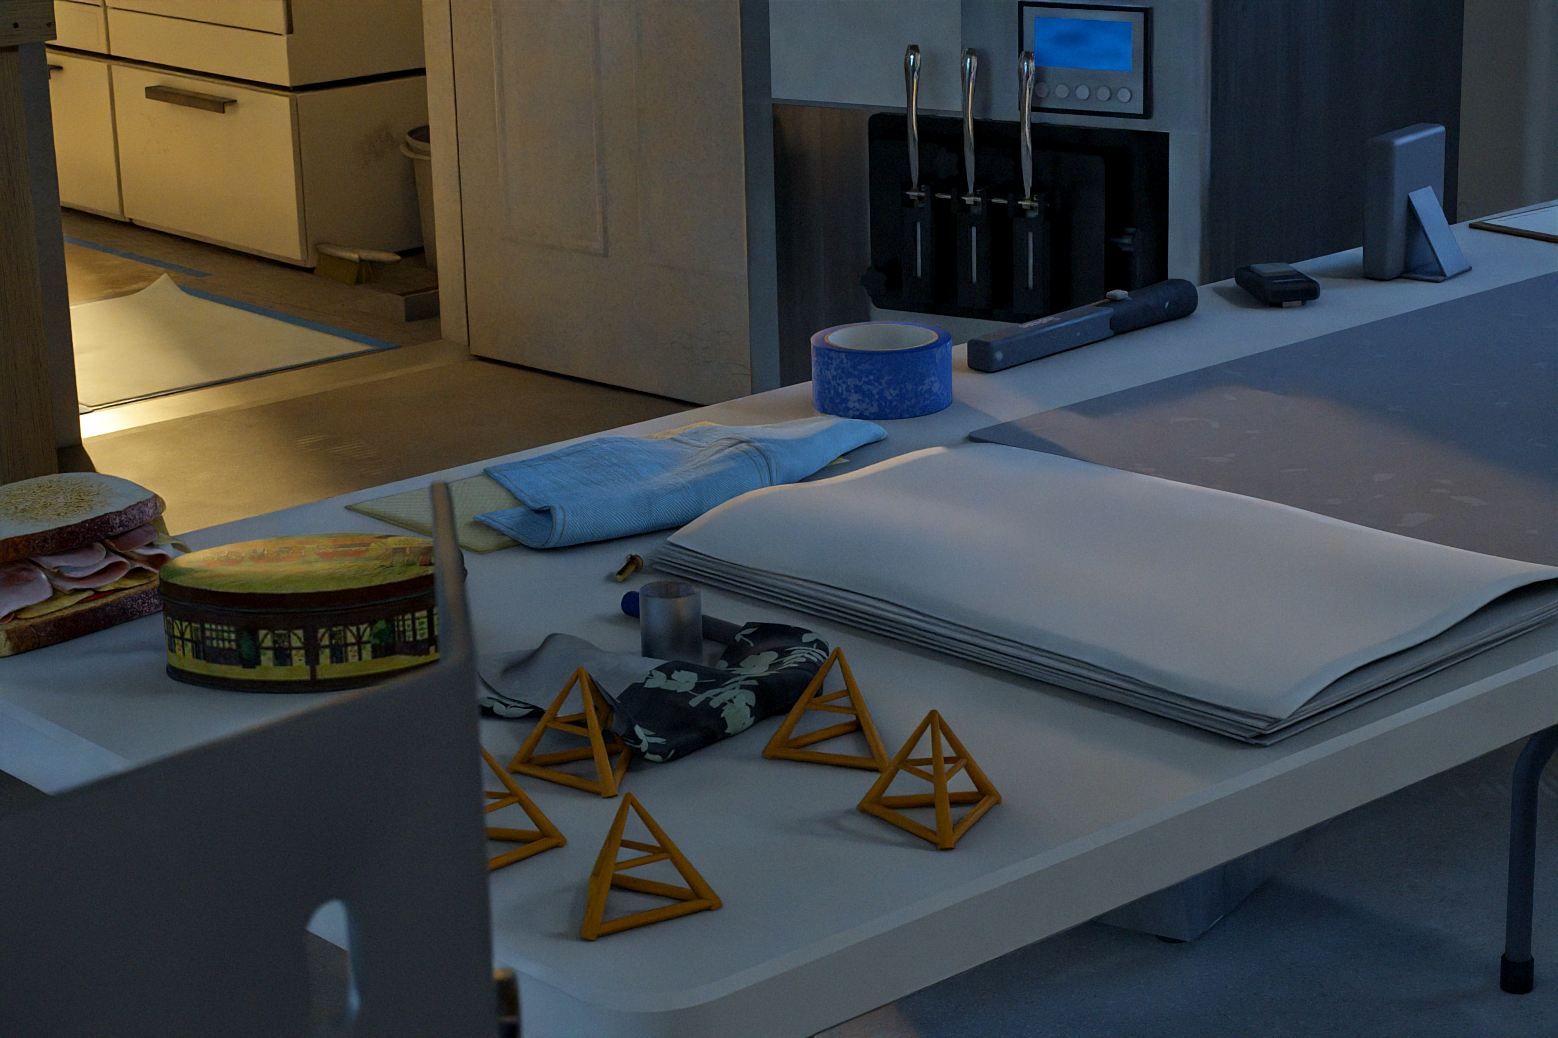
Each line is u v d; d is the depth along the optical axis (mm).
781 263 3161
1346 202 3196
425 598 1732
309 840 500
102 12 6684
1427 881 3287
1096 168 2960
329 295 6130
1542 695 1727
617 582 1897
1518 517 1963
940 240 3046
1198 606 1753
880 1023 2999
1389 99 3264
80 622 1819
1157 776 1571
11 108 4325
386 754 509
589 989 1354
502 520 2003
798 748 1621
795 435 2107
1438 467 2075
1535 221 2822
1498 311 2498
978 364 2368
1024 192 2972
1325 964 3099
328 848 504
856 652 1763
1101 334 2444
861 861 1477
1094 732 1632
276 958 500
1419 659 1687
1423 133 2634
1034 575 1809
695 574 1898
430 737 515
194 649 1731
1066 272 3005
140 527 1867
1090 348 2431
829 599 1816
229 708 1701
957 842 1496
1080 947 3152
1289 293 2540
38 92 4929
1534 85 4314
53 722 1687
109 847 472
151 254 6551
